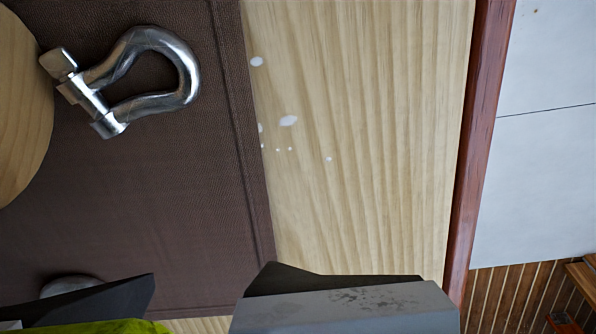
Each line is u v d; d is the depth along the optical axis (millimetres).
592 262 1305
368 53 134
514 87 956
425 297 64
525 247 1306
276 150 156
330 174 164
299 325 60
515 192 1159
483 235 1265
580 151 1078
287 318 62
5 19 107
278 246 189
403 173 165
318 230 184
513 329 1603
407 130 152
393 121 150
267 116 147
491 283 1417
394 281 77
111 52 119
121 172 155
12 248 178
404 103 145
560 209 1207
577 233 1274
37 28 121
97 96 127
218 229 175
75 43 124
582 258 1347
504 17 127
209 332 231
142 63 129
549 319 1530
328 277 86
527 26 868
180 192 162
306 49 132
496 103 146
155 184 159
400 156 160
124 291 111
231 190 162
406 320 60
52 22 120
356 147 156
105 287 106
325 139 154
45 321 77
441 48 133
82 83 121
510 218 1223
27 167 123
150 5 118
